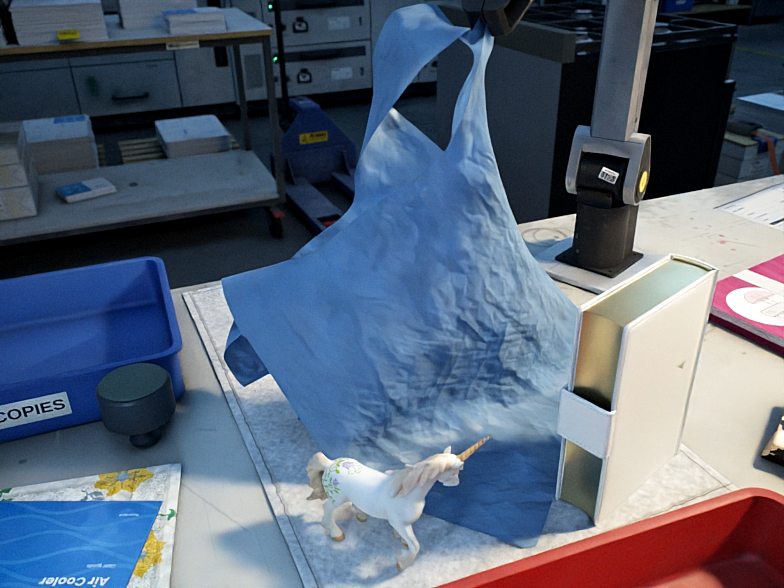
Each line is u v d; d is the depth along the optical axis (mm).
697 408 721
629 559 508
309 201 3387
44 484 639
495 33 500
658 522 505
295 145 3612
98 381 698
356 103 5349
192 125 3913
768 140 3058
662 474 636
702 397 736
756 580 535
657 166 2343
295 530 587
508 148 2367
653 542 509
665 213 1167
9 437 691
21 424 689
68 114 4590
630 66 854
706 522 520
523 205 2357
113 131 4790
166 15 2703
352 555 563
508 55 2254
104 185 3176
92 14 2595
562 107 2086
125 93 4661
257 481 641
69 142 3474
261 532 589
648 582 529
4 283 852
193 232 3277
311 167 3690
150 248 3132
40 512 606
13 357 821
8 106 4446
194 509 613
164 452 678
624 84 866
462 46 2498
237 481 642
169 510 608
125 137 4660
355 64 5161
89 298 896
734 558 551
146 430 649
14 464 668
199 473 652
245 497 624
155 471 650
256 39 2816
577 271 971
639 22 830
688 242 1067
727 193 1239
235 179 3306
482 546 568
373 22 5077
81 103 4590
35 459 673
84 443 692
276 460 661
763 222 1126
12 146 2826
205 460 667
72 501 616
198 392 761
